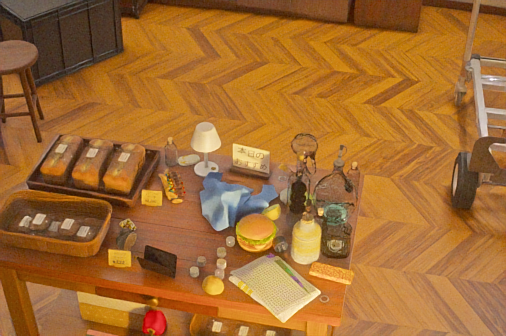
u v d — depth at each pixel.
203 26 4.850
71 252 2.224
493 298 3.126
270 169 2.545
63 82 4.337
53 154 2.478
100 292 2.291
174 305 2.257
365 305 3.098
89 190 2.462
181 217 2.381
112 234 2.317
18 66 3.606
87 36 4.362
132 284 2.165
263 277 2.157
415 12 4.689
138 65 4.482
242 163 2.541
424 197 3.615
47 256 2.240
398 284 3.187
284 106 4.175
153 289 2.159
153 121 4.053
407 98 4.257
